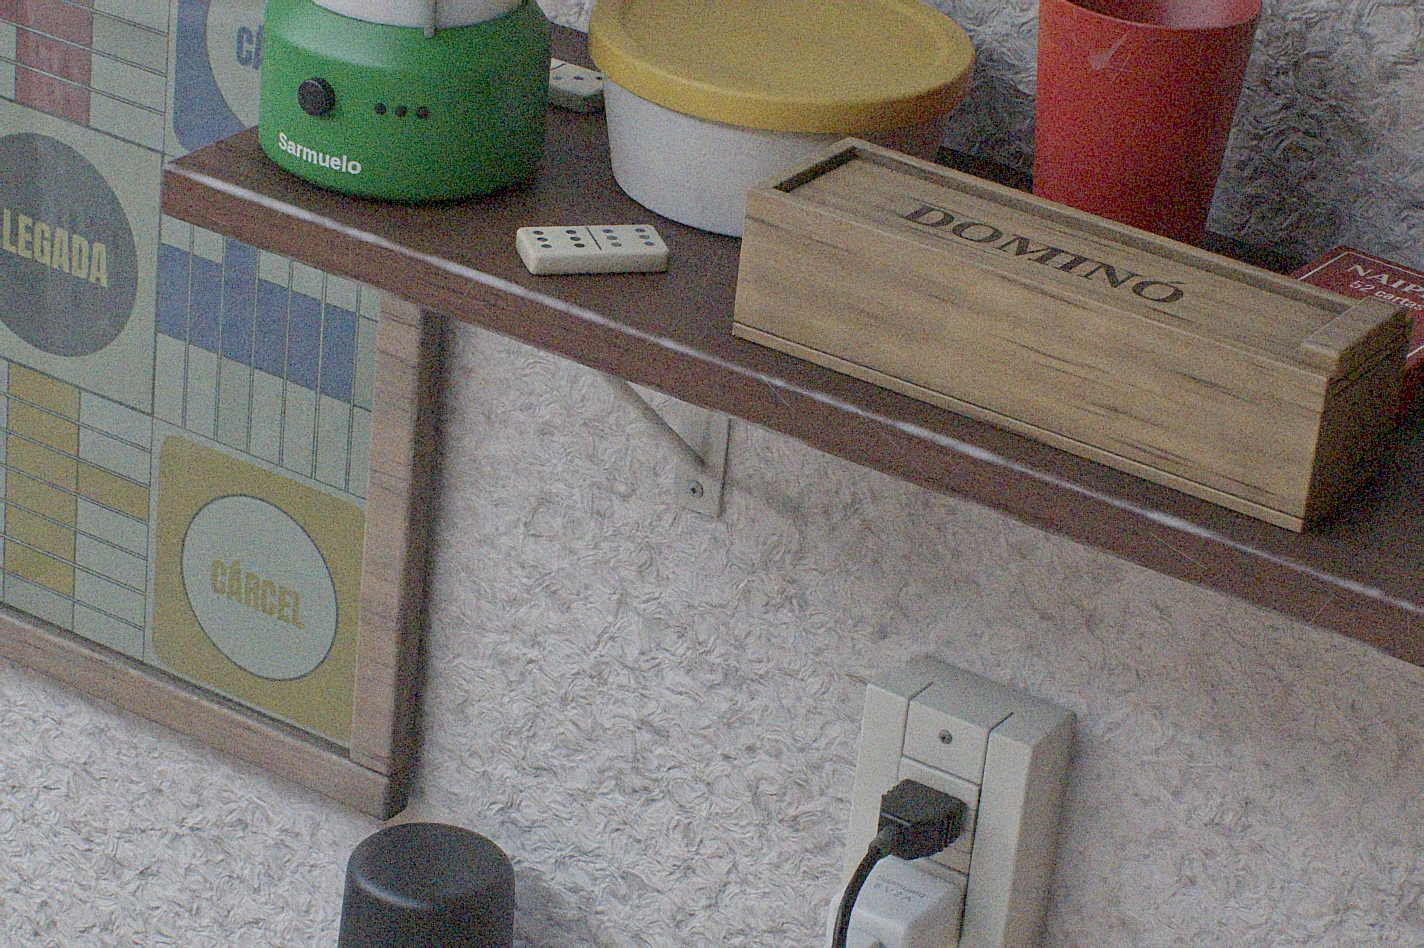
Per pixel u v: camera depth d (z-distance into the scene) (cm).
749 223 134.3
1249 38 137.7
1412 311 138.5
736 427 162.9
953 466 130.8
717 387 134.9
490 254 140.3
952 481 131.0
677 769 170.1
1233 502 127.8
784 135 140.7
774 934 170.2
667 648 168.4
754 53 143.8
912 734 157.9
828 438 133.1
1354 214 145.3
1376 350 127.6
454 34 141.4
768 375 133.8
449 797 177.5
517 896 177.2
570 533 169.2
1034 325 129.7
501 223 142.8
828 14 148.1
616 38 143.3
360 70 141.0
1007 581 158.3
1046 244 133.1
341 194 143.7
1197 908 158.4
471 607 173.4
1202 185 139.5
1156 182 138.4
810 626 164.1
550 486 169.0
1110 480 129.1
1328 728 152.6
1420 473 131.7
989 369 131.1
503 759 175.1
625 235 140.7
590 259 139.2
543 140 146.8
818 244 133.1
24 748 191.0
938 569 159.9
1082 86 137.4
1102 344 128.6
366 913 169.8
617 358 136.7
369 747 175.7
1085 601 156.6
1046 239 133.4
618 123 144.6
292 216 142.4
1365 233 145.3
